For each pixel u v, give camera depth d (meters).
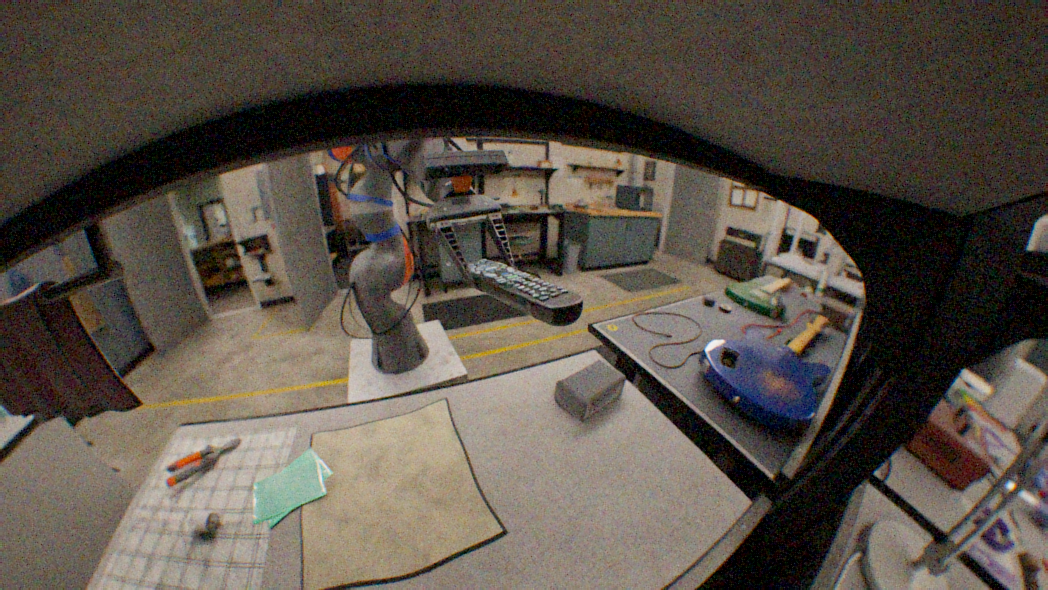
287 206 1.955
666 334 0.762
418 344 0.952
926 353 0.075
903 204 0.088
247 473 0.329
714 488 0.323
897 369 0.106
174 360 1.637
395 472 0.394
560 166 3.465
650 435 0.451
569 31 0.054
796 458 0.294
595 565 0.256
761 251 3.061
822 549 0.158
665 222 4.731
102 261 0.075
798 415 0.335
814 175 0.150
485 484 0.385
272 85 0.059
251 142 0.075
